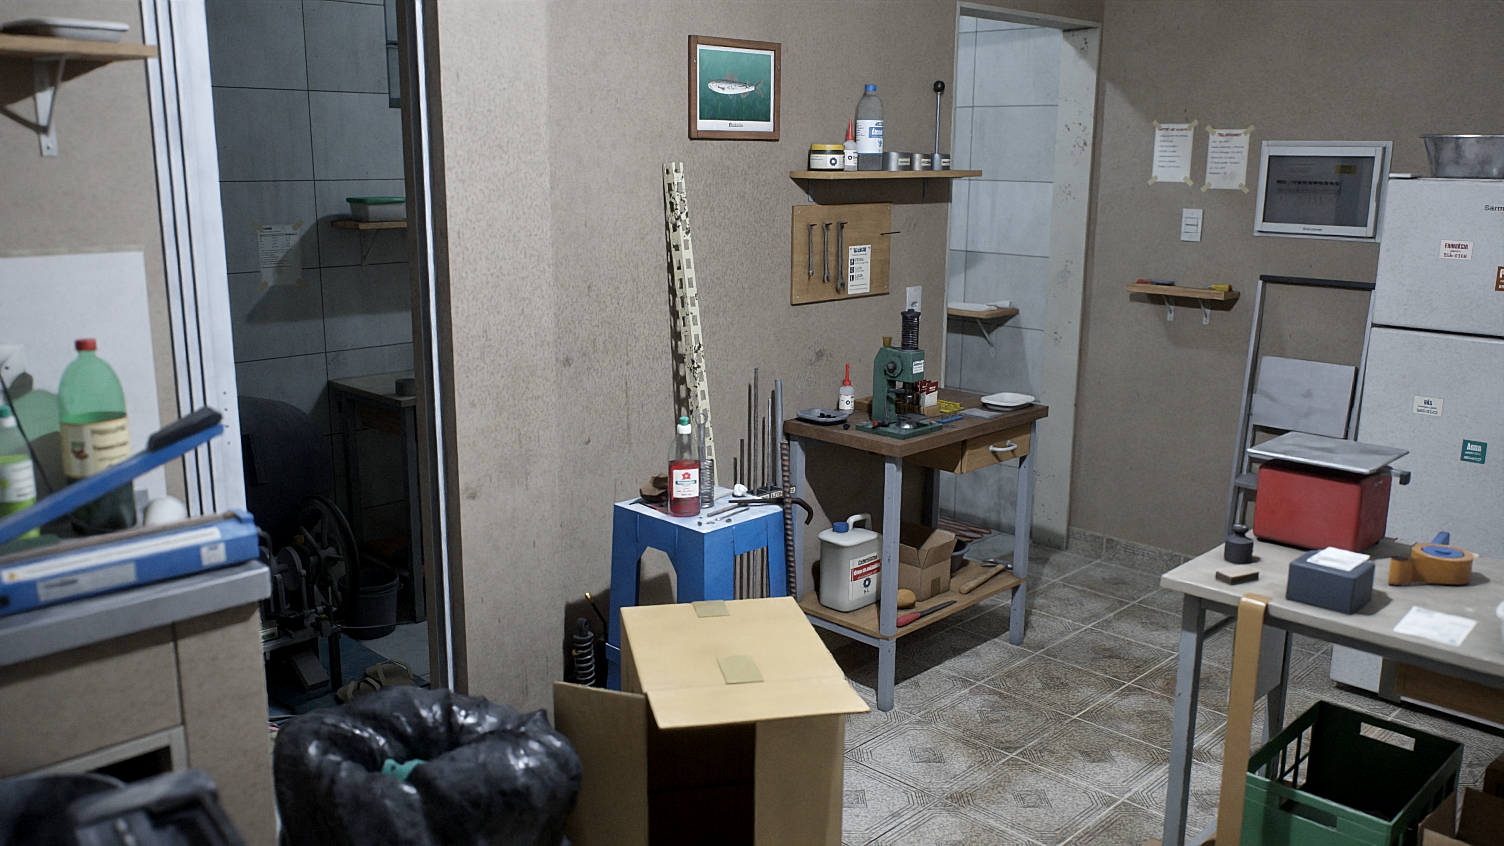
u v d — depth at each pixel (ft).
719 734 9.218
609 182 10.260
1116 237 15.746
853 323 12.837
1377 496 8.493
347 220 14.300
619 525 9.784
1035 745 11.330
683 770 9.222
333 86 13.953
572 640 10.758
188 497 7.799
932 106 13.216
